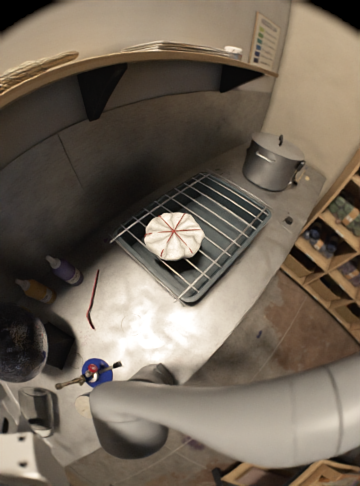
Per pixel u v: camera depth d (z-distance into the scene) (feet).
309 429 0.180
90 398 0.500
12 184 0.885
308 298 4.719
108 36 0.424
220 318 1.643
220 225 2.117
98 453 2.497
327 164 2.705
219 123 2.182
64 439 0.934
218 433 0.273
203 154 2.549
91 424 1.092
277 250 2.005
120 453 0.353
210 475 2.279
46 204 1.275
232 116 2.230
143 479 2.141
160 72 1.004
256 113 2.583
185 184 1.957
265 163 2.098
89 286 1.740
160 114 1.444
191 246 1.407
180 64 1.011
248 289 1.779
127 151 1.559
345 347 3.914
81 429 1.043
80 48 0.415
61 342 1.325
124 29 0.413
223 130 2.389
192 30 0.625
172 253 1.390
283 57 1.365
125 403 0.435
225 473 2.291
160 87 1.165
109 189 1.763
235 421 0.283
